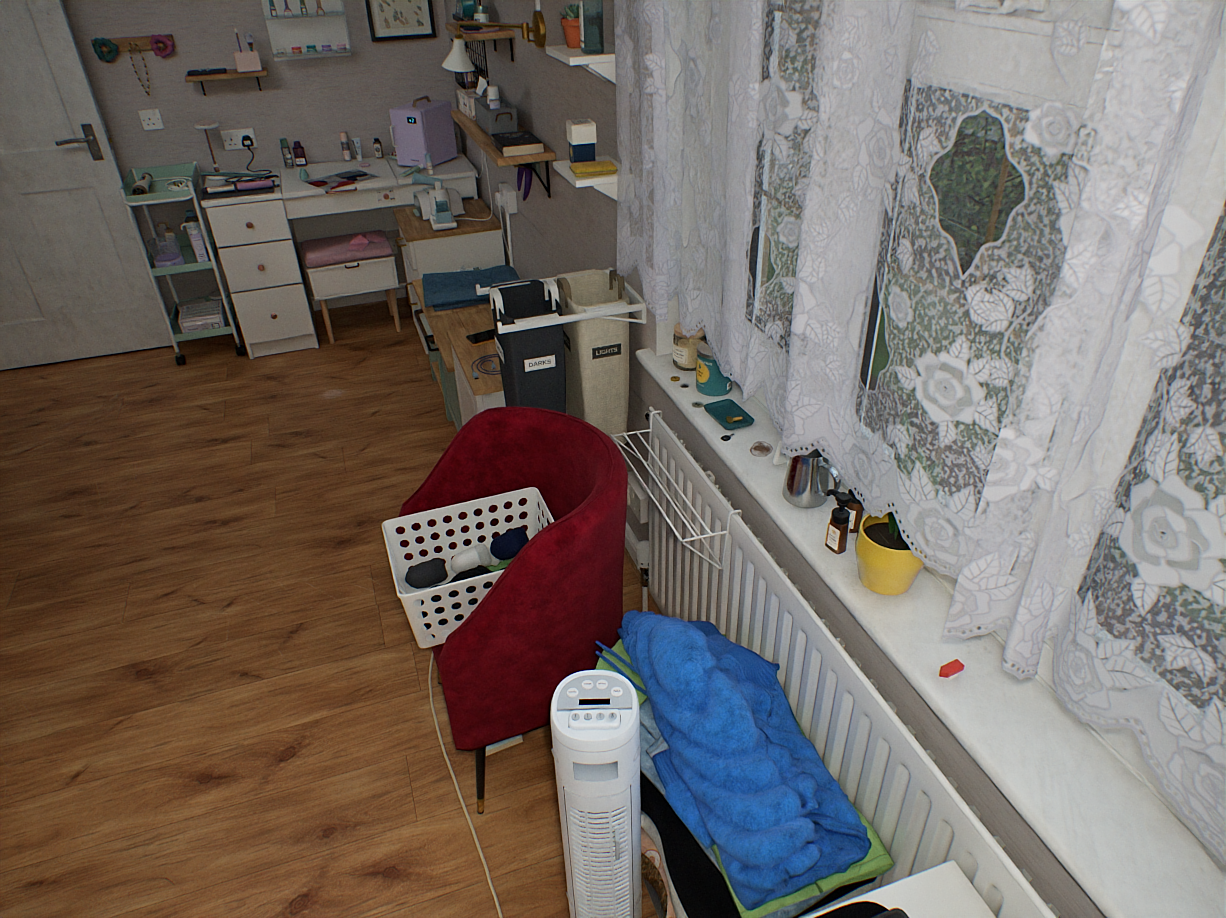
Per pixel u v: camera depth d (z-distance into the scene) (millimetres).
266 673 2358
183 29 3658
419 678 2328
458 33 2609
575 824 1240
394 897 1813
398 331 4240
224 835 1946
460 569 1952
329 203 3771
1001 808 1167
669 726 1398
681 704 1402
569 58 1832
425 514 1919
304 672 2357
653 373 2069
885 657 1378
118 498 3090
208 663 2395
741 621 1723
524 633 1656
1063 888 1079
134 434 3470
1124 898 958
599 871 1337
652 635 1481
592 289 2330
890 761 1263
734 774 1304
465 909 1787
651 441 2063
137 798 2034
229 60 3772
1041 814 1048
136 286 3970
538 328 2084
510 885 1828
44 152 3582
